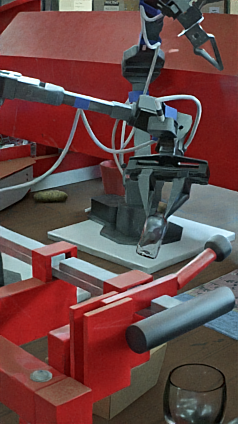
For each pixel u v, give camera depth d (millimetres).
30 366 593
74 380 571
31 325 696
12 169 1965
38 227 1804
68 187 2210
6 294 667
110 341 568
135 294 590
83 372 580
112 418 953
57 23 2136
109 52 1873
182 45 1715
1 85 1220
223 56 1605
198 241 1657
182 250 1593
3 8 2506
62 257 713
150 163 1244
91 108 1251
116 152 1340
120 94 1835
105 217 1774
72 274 680
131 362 646
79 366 575
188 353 1147
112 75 1843
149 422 944
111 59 1847
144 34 1431
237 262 1571
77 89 1962
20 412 577
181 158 1207
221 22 1687
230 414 962
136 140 1678
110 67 1843
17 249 746
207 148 1649
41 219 1872
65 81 1995
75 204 2020
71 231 1718
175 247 1613
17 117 2211
